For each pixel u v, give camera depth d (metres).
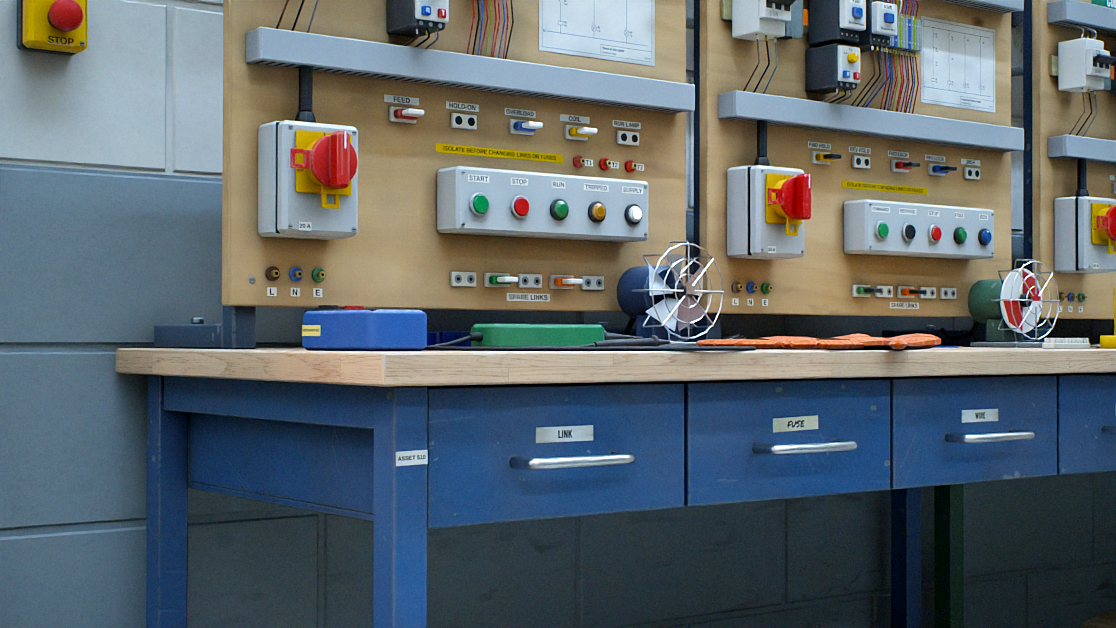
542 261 2.056
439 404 1.531
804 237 2.353
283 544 2.123
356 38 1.890
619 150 2.137
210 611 2.058
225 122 1.795
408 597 1.500
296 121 1.771
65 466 1.944
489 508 1.565
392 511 1.493
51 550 1.932
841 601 2.790
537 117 2.053
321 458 1.688
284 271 1.828
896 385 1.937
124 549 1.988
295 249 1.837
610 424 1.661
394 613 1.491
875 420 1.913
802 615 2.726
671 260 2.046
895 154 2.479
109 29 1.983
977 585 3.016
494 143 2.011
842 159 2.405
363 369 1.479
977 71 2.604
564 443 1.623
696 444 1.734
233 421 1.861
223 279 1.795
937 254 2.465
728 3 2.253
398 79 1.913
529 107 2.045
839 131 2.385
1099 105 2.814
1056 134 2.735
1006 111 2.651
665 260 2.016
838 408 1.873
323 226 1.786
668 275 2.071
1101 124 2.817
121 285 1.989
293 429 1.740
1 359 1.898
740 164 2.274
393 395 1.495
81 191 1.959
